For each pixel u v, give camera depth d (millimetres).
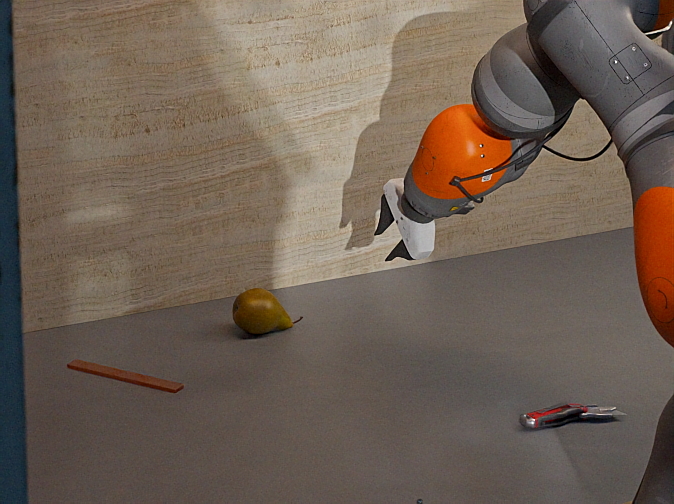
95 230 2810
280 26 2882
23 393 1015
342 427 2479
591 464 2386
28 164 2712
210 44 2822
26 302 2782
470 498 2274
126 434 2433
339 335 2828
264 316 2782
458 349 2785
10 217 977
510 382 2659
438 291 3049
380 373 2677
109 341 2771
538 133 2309
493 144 2397
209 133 2870
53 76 2691
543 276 3144
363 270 3126
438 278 3116
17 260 987
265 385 2618
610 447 2441
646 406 2586
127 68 2755
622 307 2999
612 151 3365
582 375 2695
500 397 2601
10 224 978
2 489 1027
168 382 2602
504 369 2709
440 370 2697
